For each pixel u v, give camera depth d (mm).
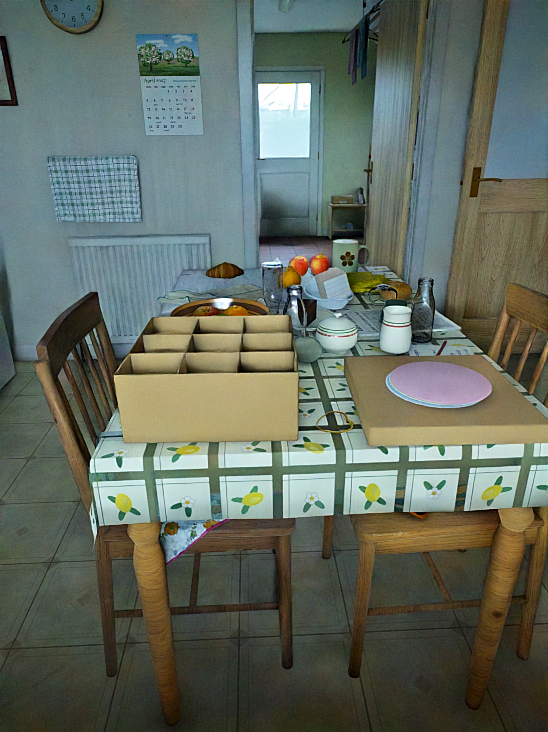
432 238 2938
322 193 6915
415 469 838
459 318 2991
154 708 1183
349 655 1299
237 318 1065
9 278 2925
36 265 2902
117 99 2582
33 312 3012
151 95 2577
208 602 1455
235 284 1793
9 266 2897
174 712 1125
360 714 1165
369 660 1286
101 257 2803
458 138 2727
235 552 1632
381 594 1473
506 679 1236
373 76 6374
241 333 977
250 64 2532
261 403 819
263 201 6931
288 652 1243
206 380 801
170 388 806
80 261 2804
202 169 2734
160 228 2849
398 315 1143
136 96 2581
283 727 1141
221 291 1701
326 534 1557
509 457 836
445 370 979
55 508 1841
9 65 2490
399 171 2990
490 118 2561
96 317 1243
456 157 2765
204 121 2640
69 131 2632
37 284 2946
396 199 3067
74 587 1511
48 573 1561
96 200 2685
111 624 1184
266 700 1197
